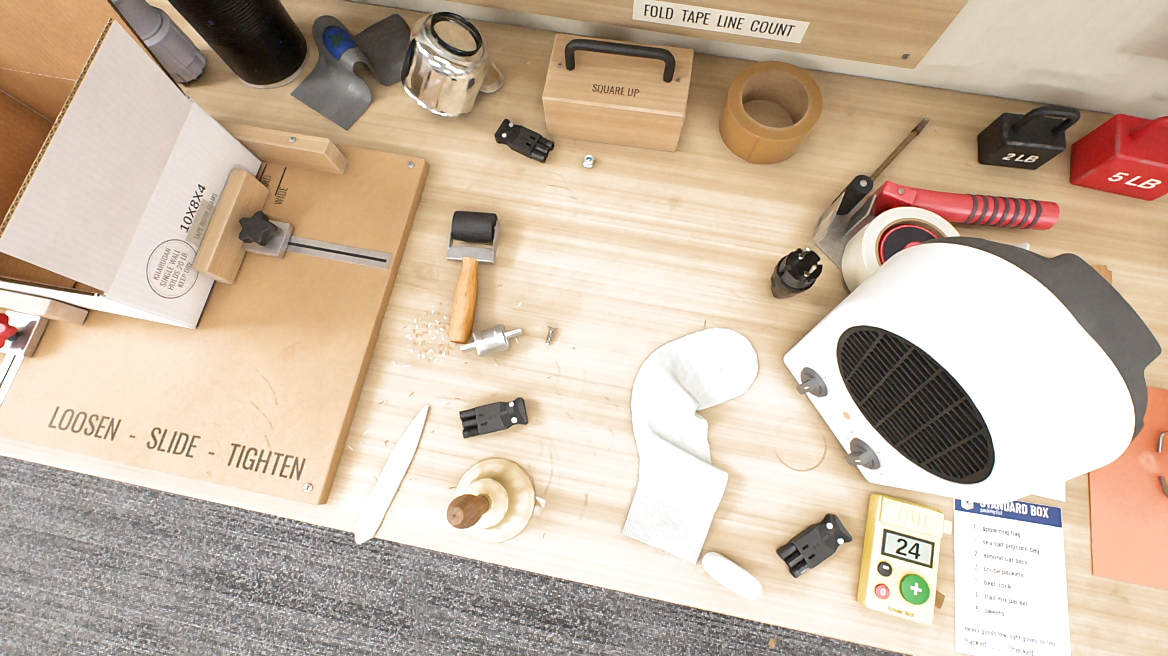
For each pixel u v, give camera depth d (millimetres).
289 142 573
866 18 564
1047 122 583
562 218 613
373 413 559
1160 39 539
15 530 1357
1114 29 539
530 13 665
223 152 555
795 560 502
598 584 512
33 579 1326
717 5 584
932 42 576
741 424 549
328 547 1332
